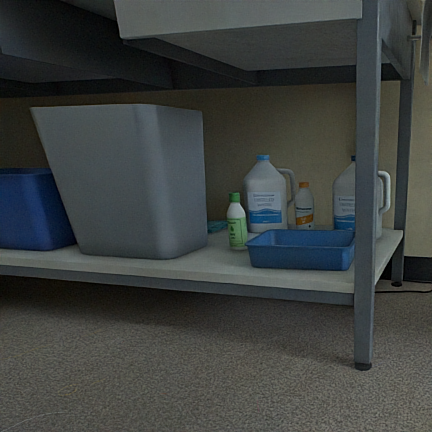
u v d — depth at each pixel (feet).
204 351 3.515
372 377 3.103
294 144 5.098
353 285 2.966
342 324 4.032
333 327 3.966
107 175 3.354
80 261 3.577
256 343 3.652
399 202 4.716
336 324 4.033
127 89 5.048
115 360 3.375
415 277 5.324
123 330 3.929
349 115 4.810
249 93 5.008
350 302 3.023
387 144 4.822
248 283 3.187
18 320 4.173
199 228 3.921
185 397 2.869
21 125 6.009
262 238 3.637
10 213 3.808
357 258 2.864
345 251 3.165
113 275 3.502
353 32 2.803
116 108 3.084
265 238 3.714
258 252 3.271
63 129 3.276
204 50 3.295
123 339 3.745
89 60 3.762
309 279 3.053
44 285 5.236
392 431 2.514
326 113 4.867
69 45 3.558
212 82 4.752
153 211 3.397
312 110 4.895
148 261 3.564
